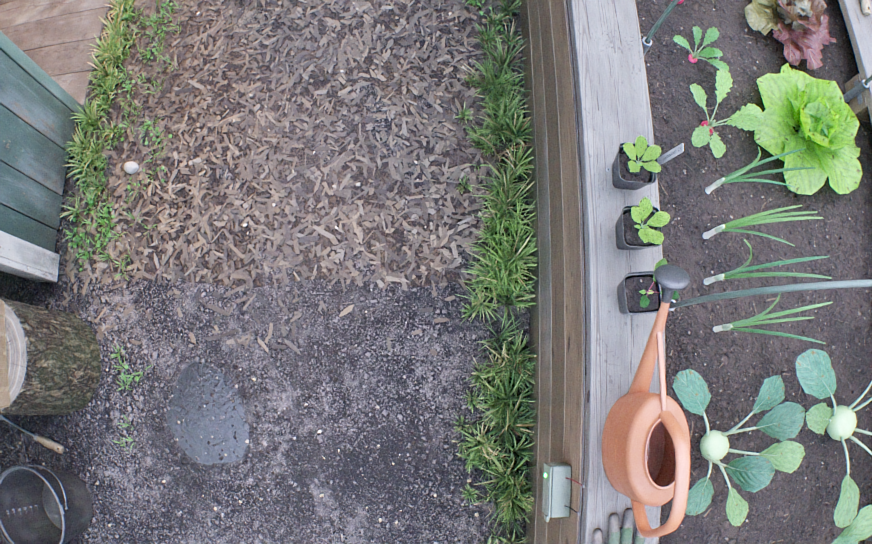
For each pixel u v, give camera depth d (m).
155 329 1.875
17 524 1.604
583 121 1.136
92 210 1.919
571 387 1.336
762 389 1.039
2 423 1.825
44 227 1.793
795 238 1.213
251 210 1.930
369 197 1.939
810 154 1.194
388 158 1.955
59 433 1.825
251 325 1.881
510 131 1.899
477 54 2.010
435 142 1.965
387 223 1.926
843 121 1.145
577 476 1.239
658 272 0.893
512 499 1.750
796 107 1.207
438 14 2.033
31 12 2.055
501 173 1.869
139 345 1.868
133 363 1.860
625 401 1.007
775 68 1.272
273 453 1.826
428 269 1.907
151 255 1.910
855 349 1.176
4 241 1.530
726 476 1.068
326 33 2.023
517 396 1.785
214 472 1.816
